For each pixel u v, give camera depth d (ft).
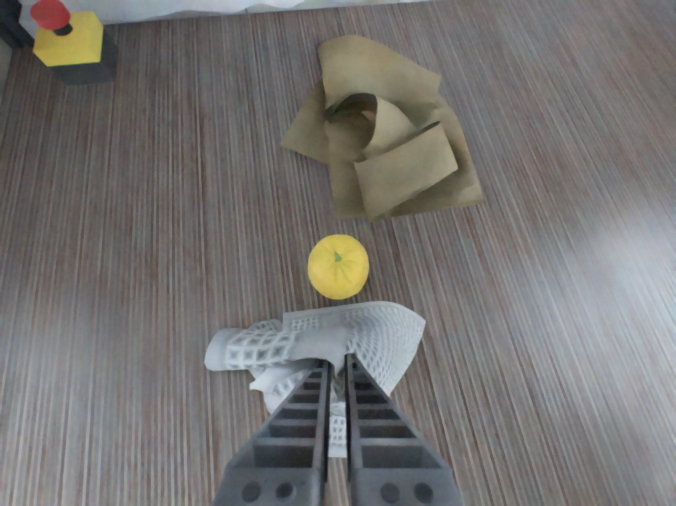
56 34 1.218
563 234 1.241
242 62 1.455
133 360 1.017
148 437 0.949
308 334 0.460
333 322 1.015
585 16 1.678
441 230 1.221
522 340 1.097
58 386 0.982
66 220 1.162
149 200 1.205
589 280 1.182
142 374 1.005
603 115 1.454
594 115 1.451
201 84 1.401
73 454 0.925
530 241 1.224
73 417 0.956
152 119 1.328
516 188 1.300
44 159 1.241
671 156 1.395
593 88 1.507
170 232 1.166
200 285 1.107
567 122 1.430
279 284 1.122
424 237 1.208
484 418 1.010
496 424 1.006
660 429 1.023
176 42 1.477
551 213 1.269
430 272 1.163
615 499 0.952
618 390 1.057
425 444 0.261
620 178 1.342
